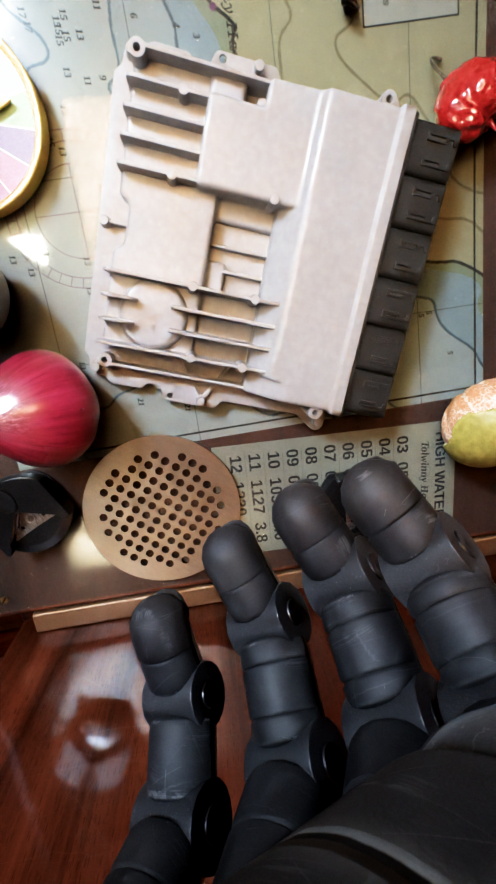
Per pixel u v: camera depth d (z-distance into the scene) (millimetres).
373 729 107
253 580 136
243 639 138
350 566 131
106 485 354
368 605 126
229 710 289
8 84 271
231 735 272
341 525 137
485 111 281
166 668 124
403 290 300
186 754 118
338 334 303
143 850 104
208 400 339
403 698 112
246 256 315
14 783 260
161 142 269
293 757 115
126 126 287
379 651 119
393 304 302
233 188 278
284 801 104
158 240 294
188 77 272
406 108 269
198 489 363
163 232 293
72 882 210
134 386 331
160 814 113
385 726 107
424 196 285
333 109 267
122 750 271
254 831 99
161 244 294
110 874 102
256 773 114
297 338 301
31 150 281
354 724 117
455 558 109
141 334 303
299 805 104
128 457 350
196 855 106
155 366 328
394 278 299
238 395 341
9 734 293
